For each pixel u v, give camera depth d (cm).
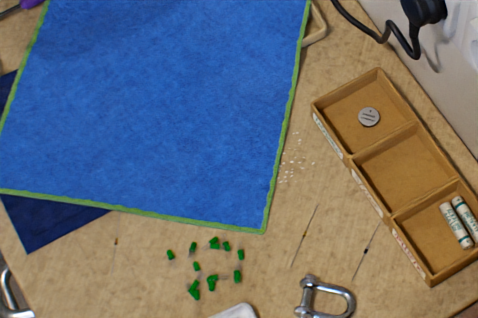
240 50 103.5
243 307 91.2
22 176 96.4
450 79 96.7
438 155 98.0
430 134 100.9
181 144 98.6
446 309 92.8
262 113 100.5
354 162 97.5
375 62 104.4
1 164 96.8
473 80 92.1
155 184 96.5
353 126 100.6
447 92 98.9
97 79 101.4
